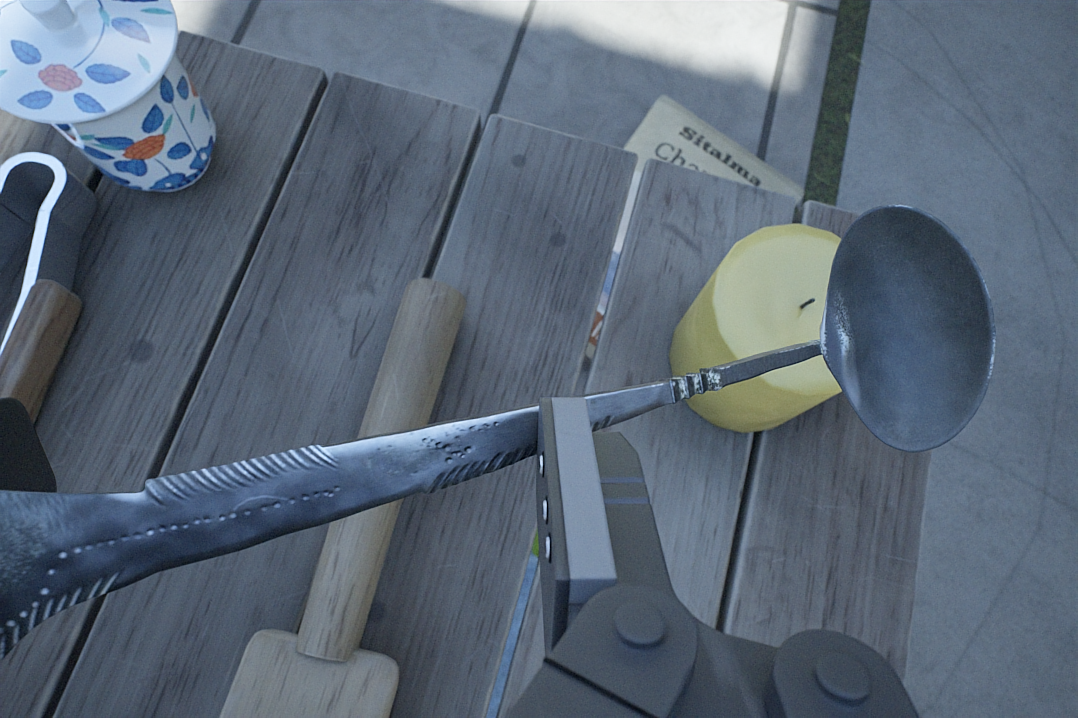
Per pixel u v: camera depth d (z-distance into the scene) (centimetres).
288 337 34.4
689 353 31.8
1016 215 110.9
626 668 6.8
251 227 36.0
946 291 14.1
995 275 107.7
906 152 112.8
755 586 32.5
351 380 34.0
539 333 35.3
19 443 10.5
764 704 7.1
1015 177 112.8
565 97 111.7
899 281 14.6
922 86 116.6
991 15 121.6
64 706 29.4
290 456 10.2
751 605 32.3
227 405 33.3
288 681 26.8
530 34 114.6
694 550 32.9
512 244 36.6
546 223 37.0
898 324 14.8
